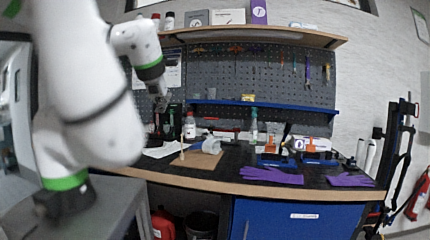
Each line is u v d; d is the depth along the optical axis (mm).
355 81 870
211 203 1368
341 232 512
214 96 1158
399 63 682
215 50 1055
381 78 784
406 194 832
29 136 1698
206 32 901
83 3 137
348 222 497
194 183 609
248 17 986
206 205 1385
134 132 286
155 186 1482
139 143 305
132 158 302
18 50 1945
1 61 2451
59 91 175
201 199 1384
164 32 939
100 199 413
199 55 1116
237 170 673
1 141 1863
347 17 762
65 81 169
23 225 237
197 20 967
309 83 949
